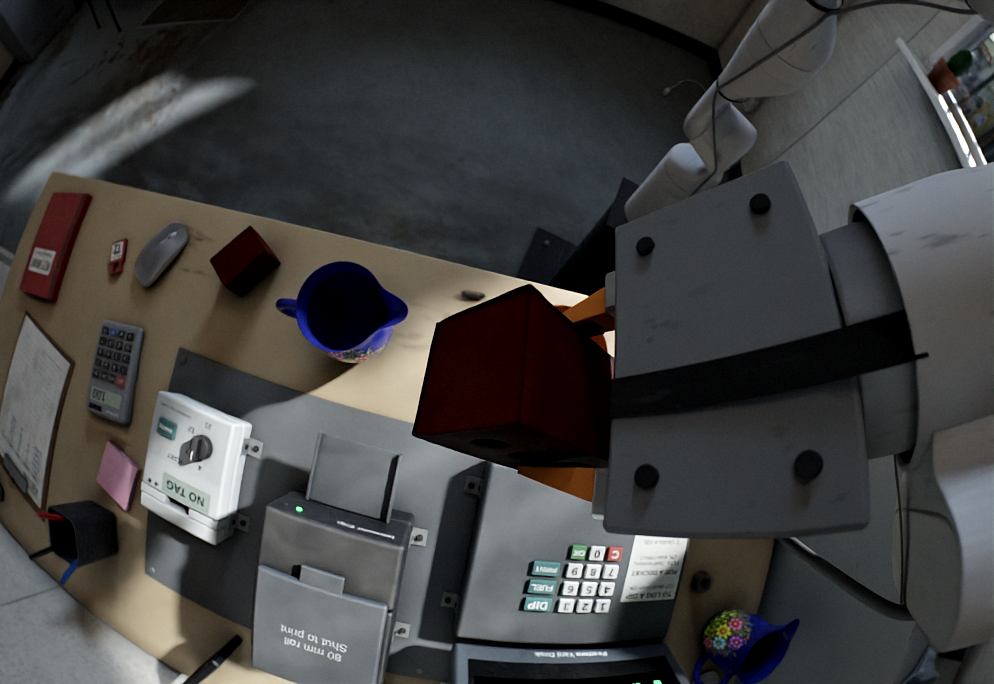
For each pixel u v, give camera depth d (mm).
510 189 1427
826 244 75
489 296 517
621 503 83
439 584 391
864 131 860
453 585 393
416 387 466
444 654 358
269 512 282
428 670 345
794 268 77
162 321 418
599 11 1896
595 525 414
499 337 128
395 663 342
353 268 386
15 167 982
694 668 360
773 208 87
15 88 1084
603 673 311
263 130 1330
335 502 350
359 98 1447
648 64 1839
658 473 80
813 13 228
